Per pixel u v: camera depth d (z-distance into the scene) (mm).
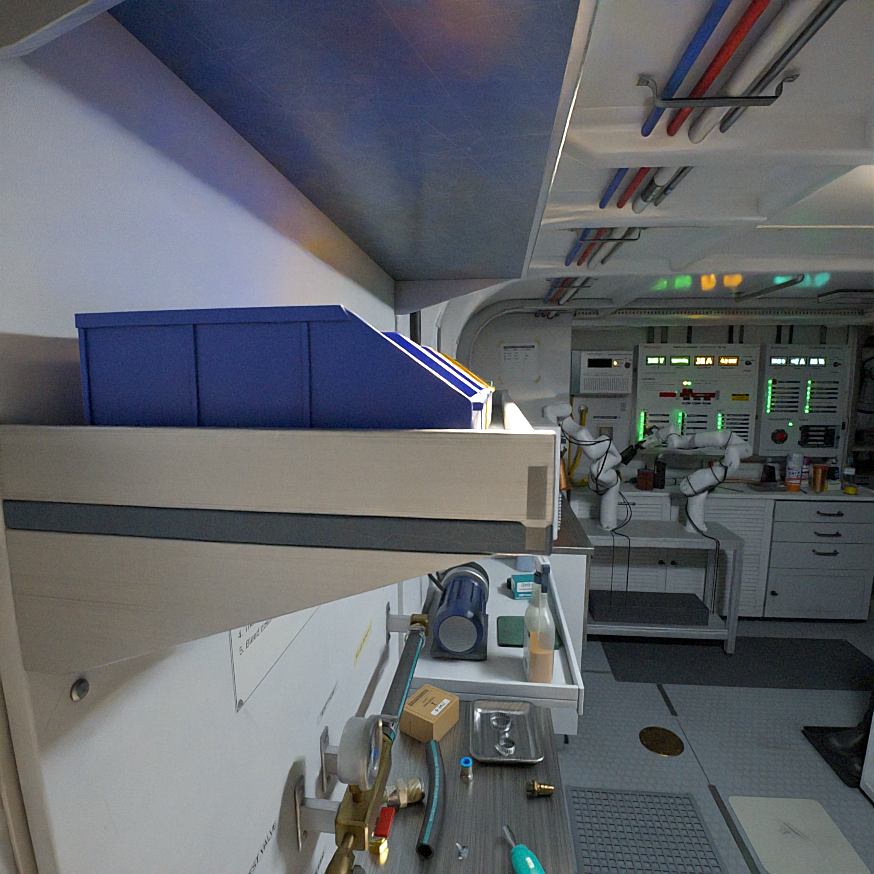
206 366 190
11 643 191
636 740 2018
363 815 462
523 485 157
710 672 2487
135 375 194
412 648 777
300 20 237
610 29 525
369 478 163
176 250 288
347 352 182
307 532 168
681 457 3287
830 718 2102
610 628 2699
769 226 1195
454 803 739
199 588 176
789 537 2877
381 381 182
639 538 2611
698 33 501
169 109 276
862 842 1492
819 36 517
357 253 664
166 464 172
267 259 405
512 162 403
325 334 182
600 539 2641
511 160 400
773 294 2152
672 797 1719
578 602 1884
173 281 286
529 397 2912
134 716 256
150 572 178
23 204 190
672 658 2625
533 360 2883
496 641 1259
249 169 370
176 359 191
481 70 279
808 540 2865
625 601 2628
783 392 3150
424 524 163
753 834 1550
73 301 216
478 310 2365
